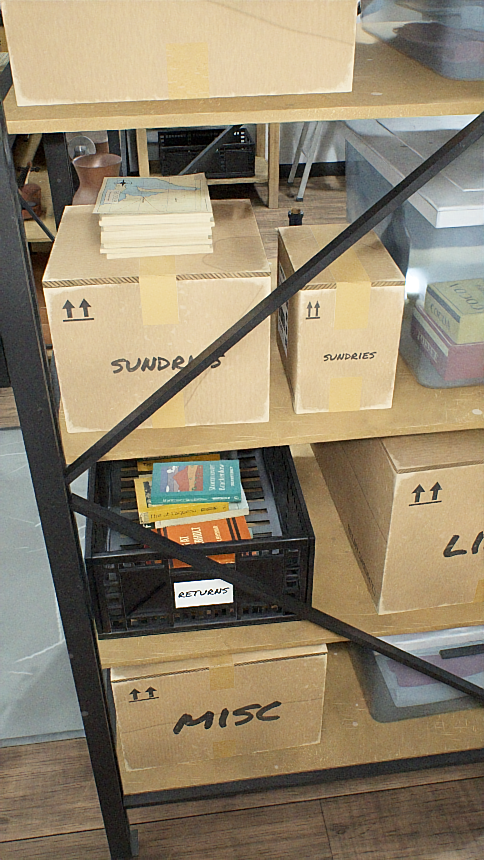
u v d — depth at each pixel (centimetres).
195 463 160.4
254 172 485.2
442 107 88.4
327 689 178.0
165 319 104.3
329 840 163.6
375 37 128.5
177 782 159.7
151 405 101.0
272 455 168.6
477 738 167.3
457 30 110.8
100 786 145.2
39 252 358.8
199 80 90.3
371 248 115.9
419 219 473.4
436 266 162.6
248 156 479.2
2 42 329.8
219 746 161.7
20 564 232.1
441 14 105.9
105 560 126.8
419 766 159.3
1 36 328.5
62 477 103.8
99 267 103.2
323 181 537.7
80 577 114.5
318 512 166.7
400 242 442.5
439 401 119.5
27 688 195.7
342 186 528.1
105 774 143.2
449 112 88.8
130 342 106.0
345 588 148.4
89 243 110.5
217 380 110.7
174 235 104.9
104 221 102.8
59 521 107.8
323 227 123.1
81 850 162.4
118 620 135.5
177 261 104.6
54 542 109.8
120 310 103.2
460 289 126.2
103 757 140.2
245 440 111.5
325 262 92.9
